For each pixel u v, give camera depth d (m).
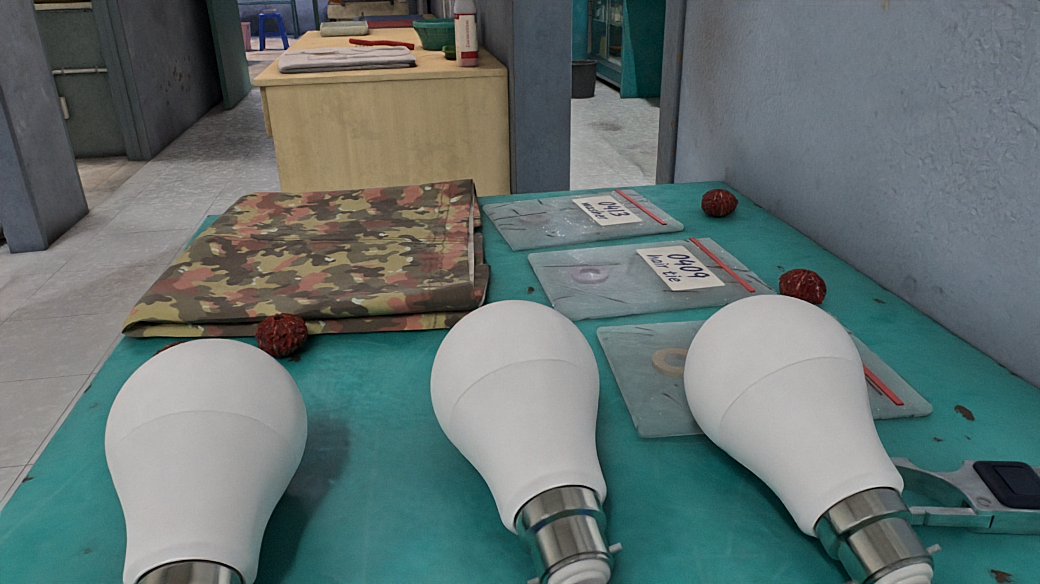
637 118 4.996
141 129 4.091
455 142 1.697
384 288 0.376
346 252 0.427
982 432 0.274
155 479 0.196
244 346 0.230
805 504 0.210
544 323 0.240
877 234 0.402
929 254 0.363
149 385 0.210
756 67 0.521
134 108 4.041
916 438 0.272
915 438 0.272
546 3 1.513
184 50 5.003
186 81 4.991
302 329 0.333
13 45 2.739
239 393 0.212
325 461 0.265
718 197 0.496
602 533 0.204
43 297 2.443
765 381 0.225
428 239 0.453
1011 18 0.302
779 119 0.495
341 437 0.278
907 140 0.371
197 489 0.194
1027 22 0.295
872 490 0.204
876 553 0.194
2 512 0.243
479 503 0.243
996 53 0.311
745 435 0.228
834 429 0.214
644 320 0.364
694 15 0.619
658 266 0.411
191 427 0.202
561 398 0.226
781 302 0.241
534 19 1.522
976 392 0.299
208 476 0.197
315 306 0.351
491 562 0.219
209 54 5.678
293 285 0.387
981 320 0.332
